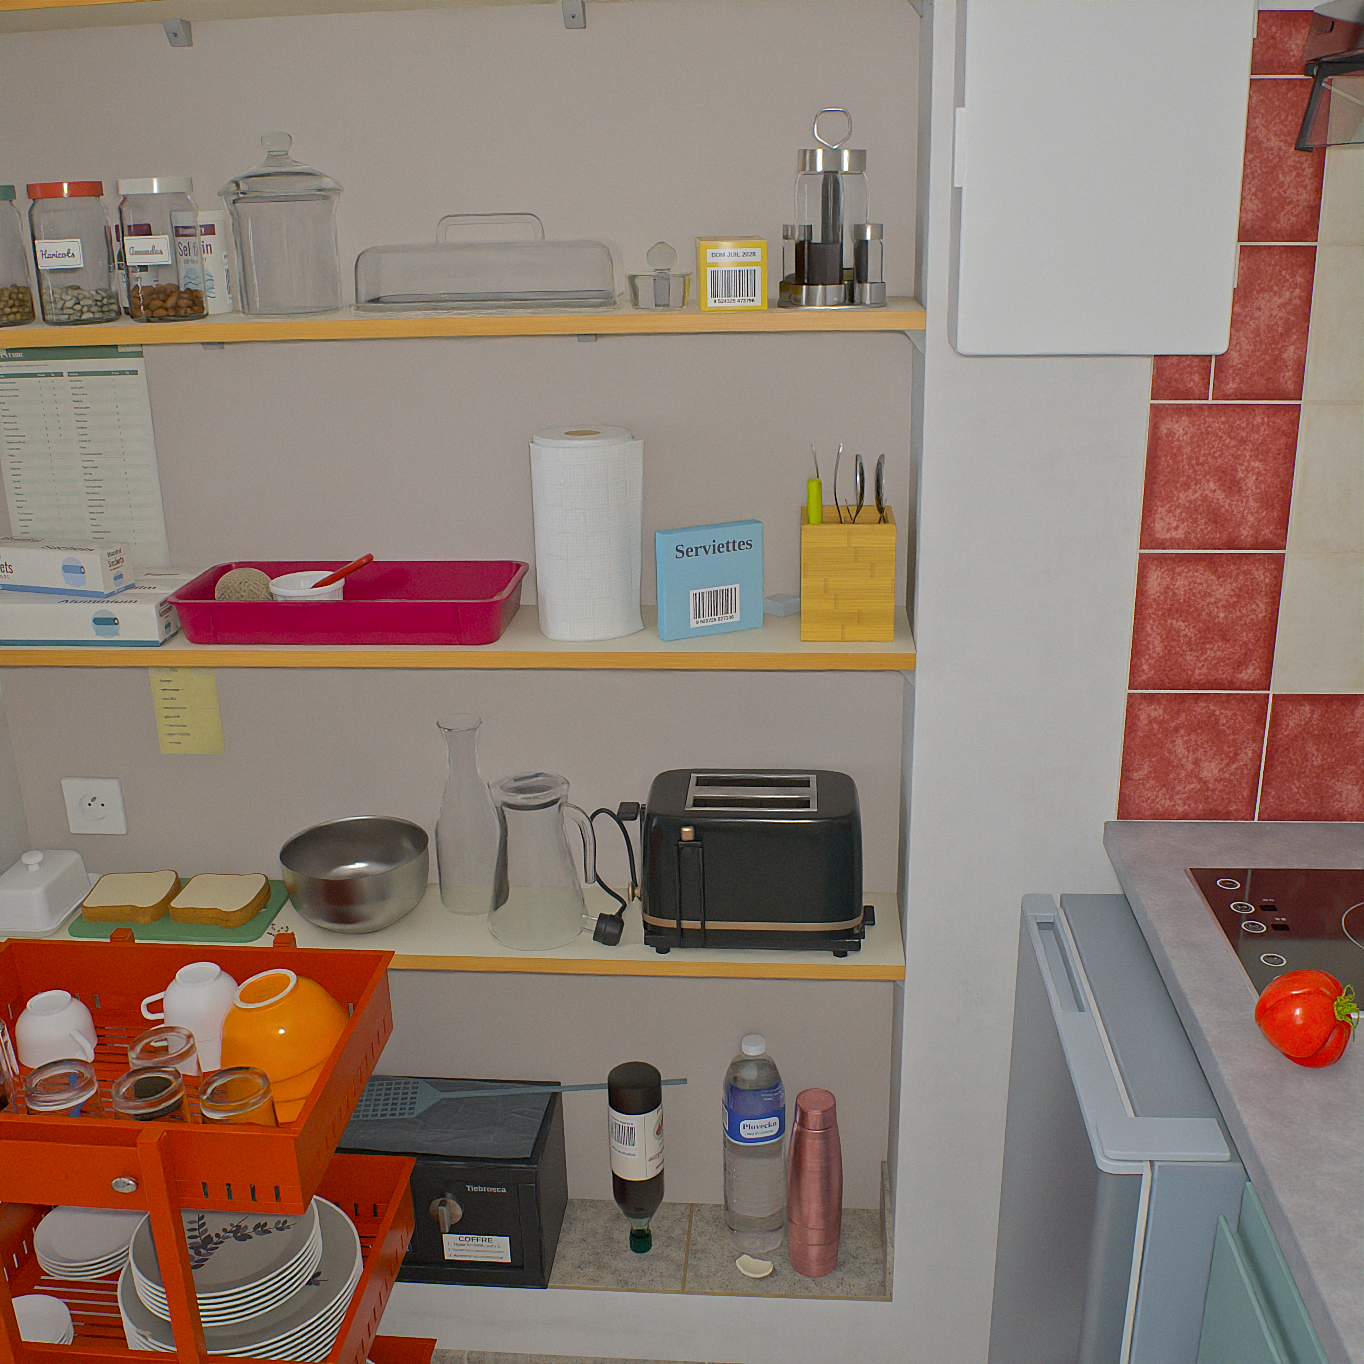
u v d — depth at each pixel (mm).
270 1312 1534
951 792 1654
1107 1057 1328
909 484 1718
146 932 1816
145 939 1813
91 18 1545
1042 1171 1462
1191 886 1490
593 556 1626
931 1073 1777
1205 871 1513
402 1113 1957
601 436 1612
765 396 1703
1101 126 1283
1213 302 1324
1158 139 1283
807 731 1836
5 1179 1352
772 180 1624
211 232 1636
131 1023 1681
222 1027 1511
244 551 1818
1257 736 1595
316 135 1646
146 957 1664
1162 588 1550
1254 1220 1067
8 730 1926
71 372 1759
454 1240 1916
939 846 1677
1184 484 1512
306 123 1643
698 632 1665
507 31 1594
